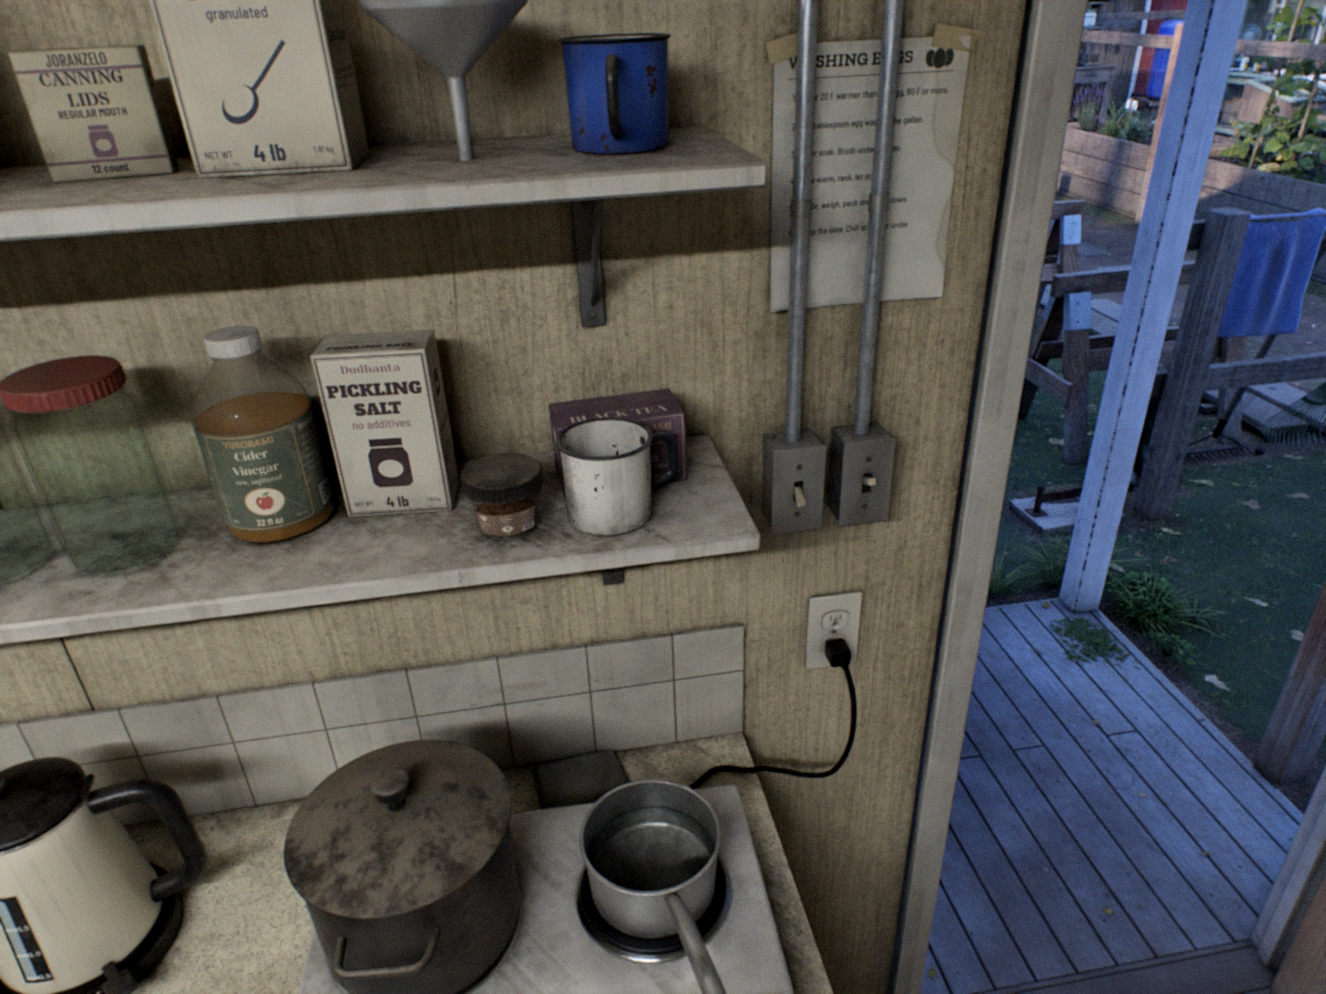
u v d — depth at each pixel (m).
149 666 1.031
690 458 0.956
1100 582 2.862
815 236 0.920
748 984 0.840
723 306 0.943
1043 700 2.575
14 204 0.618
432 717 1.125
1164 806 2.237
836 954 1.520
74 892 0.881
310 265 0.854
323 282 0.864
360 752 1.132
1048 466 3.782
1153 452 3.301
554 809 1.029
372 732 1.120
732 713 1.208
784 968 0.853
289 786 1.139
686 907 0.814
